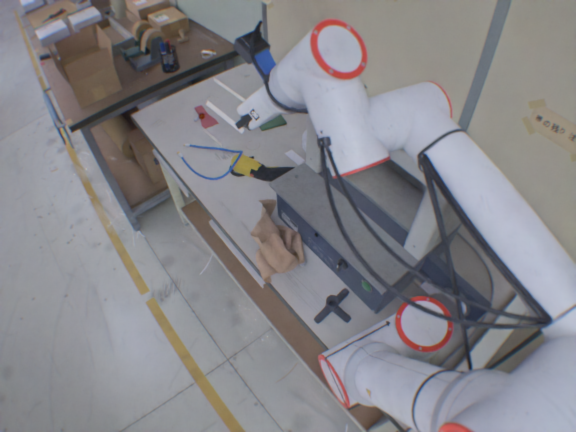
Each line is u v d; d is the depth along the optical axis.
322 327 0.899
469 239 1.045
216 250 1.737
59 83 1.563
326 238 0.856
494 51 0.741
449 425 0.289
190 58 1.610
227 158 1.266
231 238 1.066
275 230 0.985
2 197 2.198
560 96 0.663
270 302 1.573
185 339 1.632
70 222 2.053
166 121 1.405
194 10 1.825
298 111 0.523
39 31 1.896
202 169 1.237
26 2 4.284
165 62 1.492
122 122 2.142
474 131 0.912
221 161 1.258
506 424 0.251
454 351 0.838
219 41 1.703
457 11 0.760
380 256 0.823
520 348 1.053
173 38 1.754
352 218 0.889
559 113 0.685
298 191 0.944
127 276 1.833
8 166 2.389
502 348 1.233
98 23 1.873
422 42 0.893
